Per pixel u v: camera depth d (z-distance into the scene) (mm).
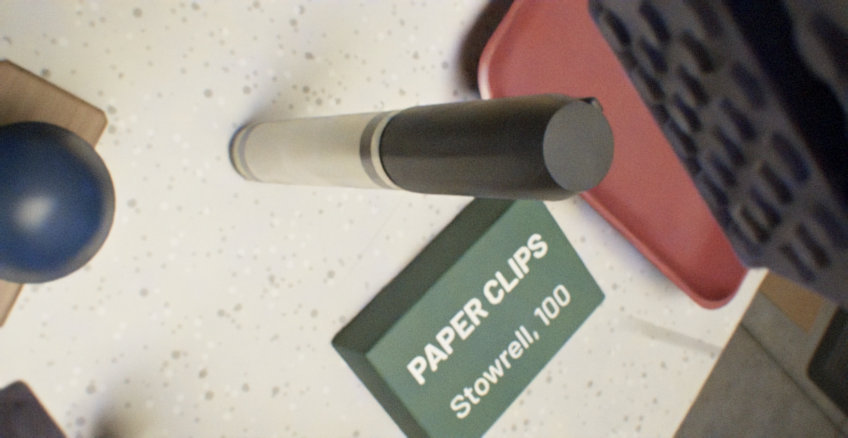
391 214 295
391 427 298
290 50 277
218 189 269
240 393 275
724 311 363
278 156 238
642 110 334
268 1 273
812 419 1771
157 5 259
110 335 257
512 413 319
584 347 332
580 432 333
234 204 271
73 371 253
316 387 286
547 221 295
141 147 259
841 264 54
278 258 278
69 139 187
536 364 295
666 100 67
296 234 281
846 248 51
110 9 253
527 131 154
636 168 334
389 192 294
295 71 278
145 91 259
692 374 357
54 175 181
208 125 267
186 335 267
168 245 263
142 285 261
